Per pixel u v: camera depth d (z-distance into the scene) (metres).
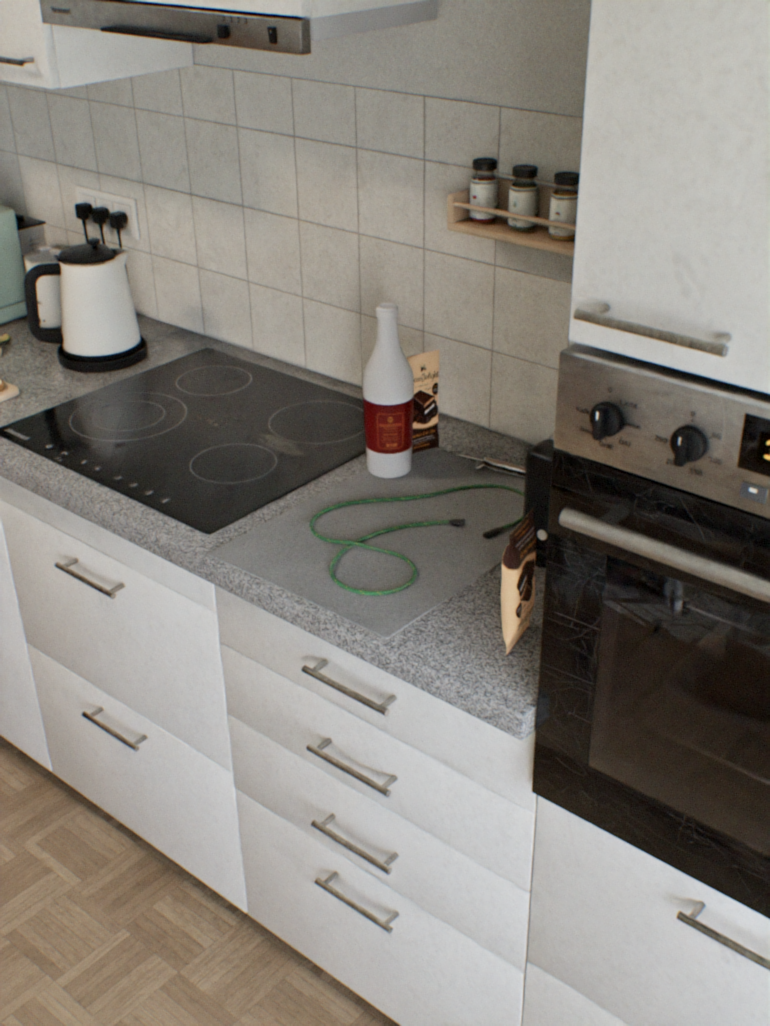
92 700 2.247
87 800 2.583
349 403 2.191
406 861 1.759
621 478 1.199
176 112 2.303
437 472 1.949
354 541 1.738
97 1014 2.108
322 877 1.940
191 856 2.229
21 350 2.462
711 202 1.039
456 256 1.987
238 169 2.251
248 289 2.367
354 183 2.072
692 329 1.100
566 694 1.373
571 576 1.296
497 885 1.635
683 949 1.438
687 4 0.985
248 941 2.243
